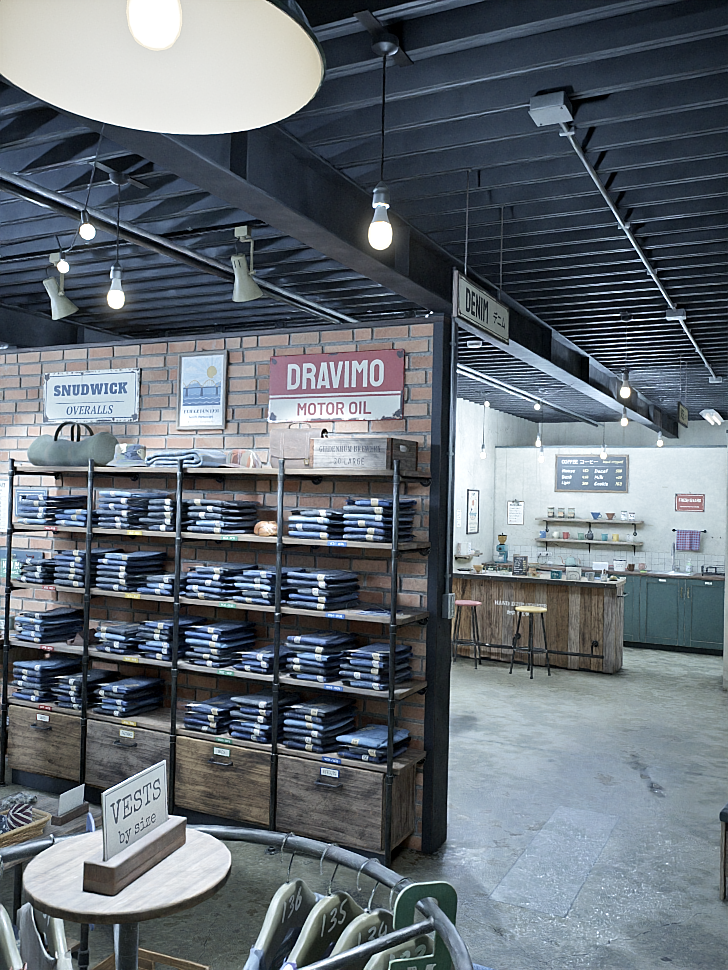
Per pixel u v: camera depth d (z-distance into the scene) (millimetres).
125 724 4940
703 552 10151
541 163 3074
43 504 4894
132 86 1100
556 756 5766
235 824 4288
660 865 4079
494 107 2537
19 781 4965
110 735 4604
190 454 4486
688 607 9793
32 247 4217
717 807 4874
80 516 4767
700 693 7773
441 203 3464
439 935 1091
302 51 994
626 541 10519
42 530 5185
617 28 2176
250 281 3676
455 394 4331
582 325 5792
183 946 3252
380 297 5139
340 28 2124
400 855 4121
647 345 6375
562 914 3574
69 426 5268
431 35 2192
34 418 5404
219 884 903
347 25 2110
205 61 1086
